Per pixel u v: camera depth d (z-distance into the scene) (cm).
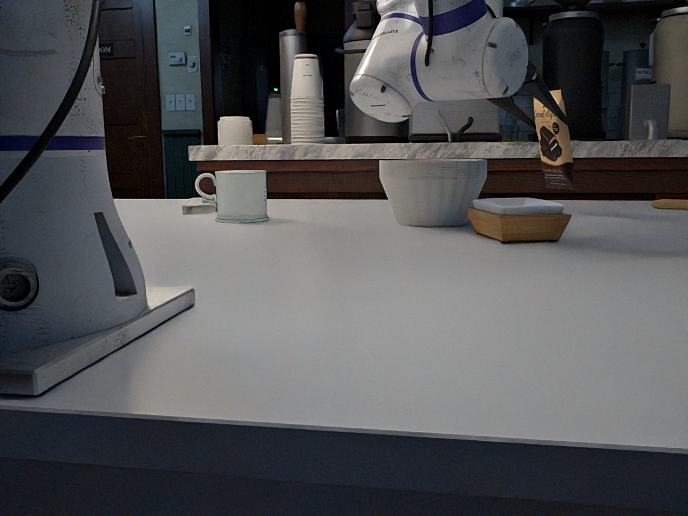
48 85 38.7
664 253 76.3
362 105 99.2
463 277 63.6
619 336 43.5
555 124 114.3
